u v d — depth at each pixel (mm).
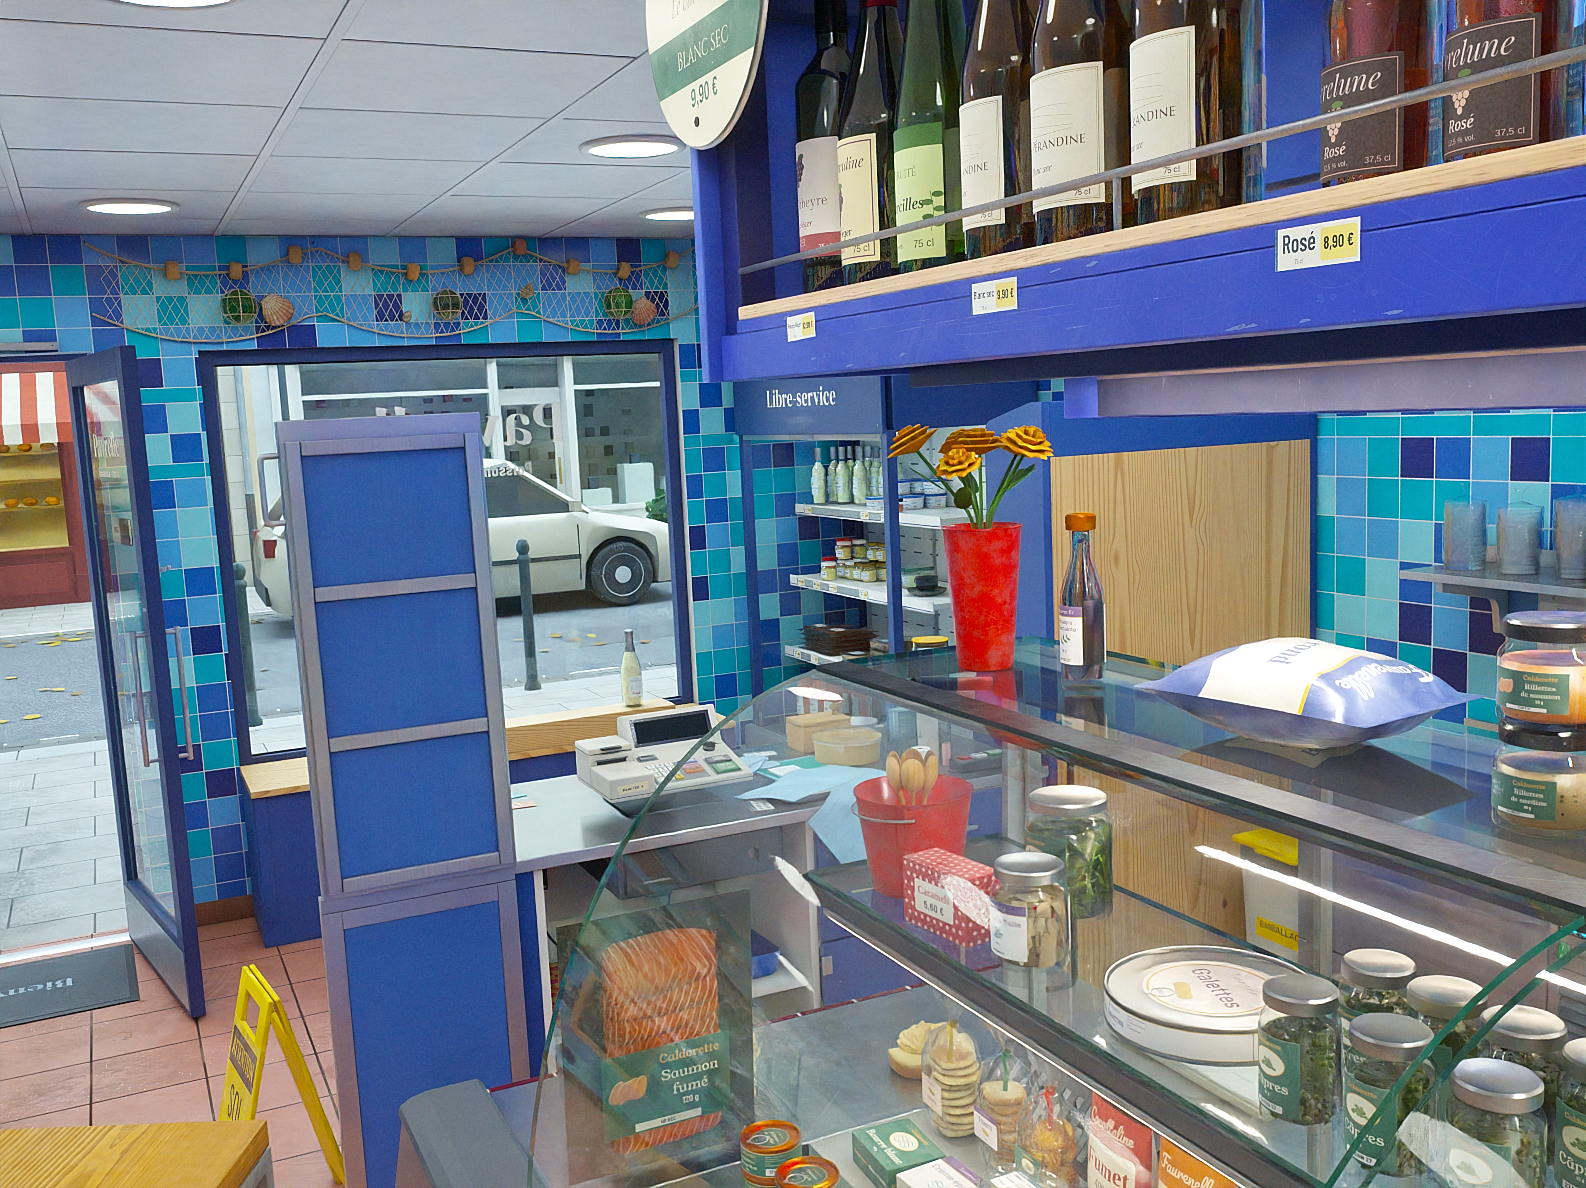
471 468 2922
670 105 1414
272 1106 3913
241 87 2960
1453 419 3589
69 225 4752
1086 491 3675
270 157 3738
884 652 5729
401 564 2885
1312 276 730
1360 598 3914
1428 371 1158
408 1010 2998
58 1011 4620
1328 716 1187
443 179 4203
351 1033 2949
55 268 4948
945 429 5581
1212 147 791
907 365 1117
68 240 4957
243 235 5193
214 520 5248
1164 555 3804
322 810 2842
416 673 2912
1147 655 3814
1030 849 1599
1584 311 826
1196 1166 1457
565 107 3300
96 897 5770
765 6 1215
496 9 2487
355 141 3580
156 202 4314
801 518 6267
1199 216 802
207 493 5229
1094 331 892
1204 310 803
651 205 4937
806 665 6350
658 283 5880
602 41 2735
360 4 2410
